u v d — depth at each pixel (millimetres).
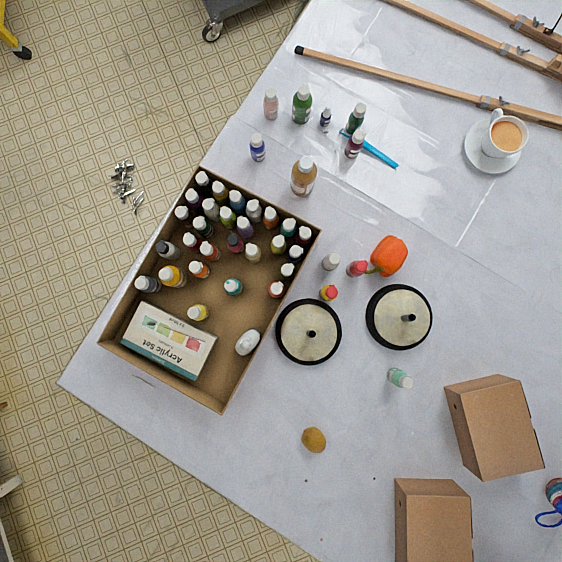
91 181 1690
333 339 849
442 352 879
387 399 871
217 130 1704
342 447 862
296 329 846
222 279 895
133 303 890
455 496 773
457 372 874
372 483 854
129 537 1553
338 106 935
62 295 1645
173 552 1545
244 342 753
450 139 924
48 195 1687
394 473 856
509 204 908
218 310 889
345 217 910
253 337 787
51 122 1717
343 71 943
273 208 855
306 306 856
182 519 1557
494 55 942
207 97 1719
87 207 1679
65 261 1659
